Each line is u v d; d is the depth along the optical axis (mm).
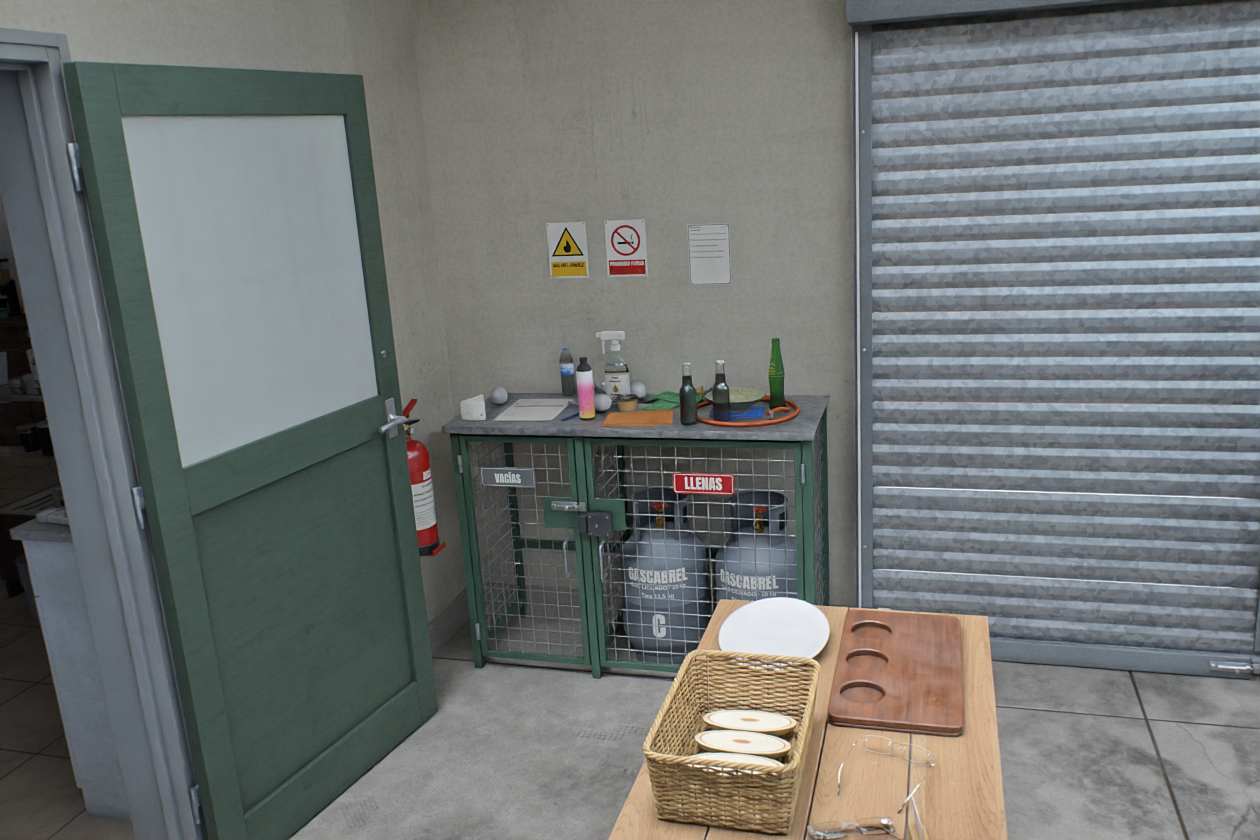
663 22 3457
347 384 3017
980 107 3237
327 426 2929
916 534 3598
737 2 3377
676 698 1814
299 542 2875
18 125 2251
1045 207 3251
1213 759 2984
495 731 3360
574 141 3643
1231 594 3352
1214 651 3417
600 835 2821
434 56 3703
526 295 3842
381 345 3124
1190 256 3169
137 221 2331
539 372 3907
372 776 3155
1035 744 3110
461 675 3735
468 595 3710
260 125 2663
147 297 2366
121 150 2284
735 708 1934
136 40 2427
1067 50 3131
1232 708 3232
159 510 2427
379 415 3133
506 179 3747
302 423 2852
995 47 3183
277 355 2760
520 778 3100
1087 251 3242
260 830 2775
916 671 2024
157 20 2491
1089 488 3407
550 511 3532
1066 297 3293
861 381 3488
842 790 1708
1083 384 3340
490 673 3737
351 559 3076
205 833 2694
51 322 2364
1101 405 3335
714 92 3470
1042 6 2987
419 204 3761
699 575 3641
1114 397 3322
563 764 3157
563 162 3673
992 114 3237
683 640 3536
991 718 1888
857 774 1748
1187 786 2872
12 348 7071
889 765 1768
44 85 2207
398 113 3606
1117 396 3318
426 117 3770
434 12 3662
